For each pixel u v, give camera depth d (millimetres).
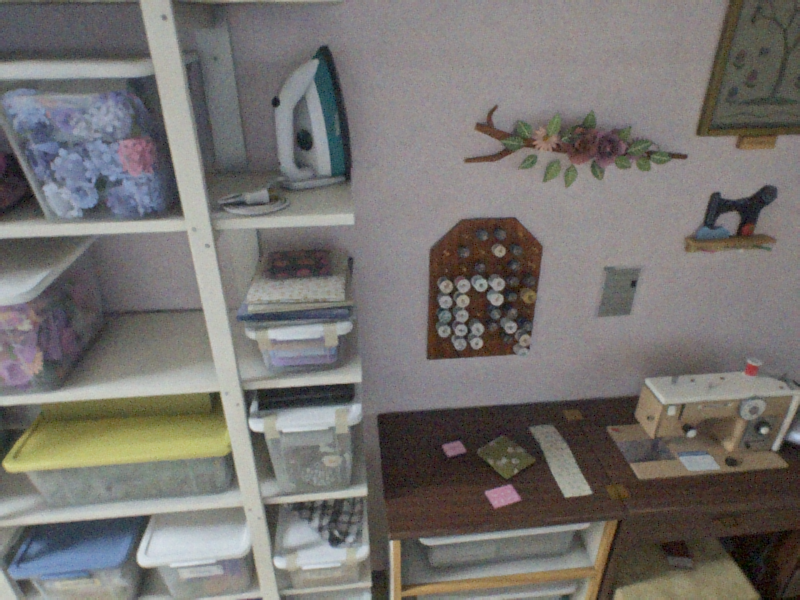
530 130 1134
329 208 916
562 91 1143
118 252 1207
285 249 1246
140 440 1122
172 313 1262
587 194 1261
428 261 1300
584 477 1294
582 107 1164
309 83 965
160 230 869
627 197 1276
